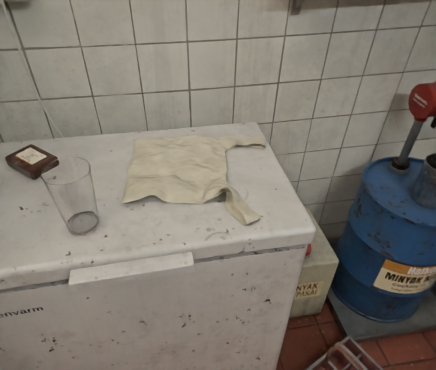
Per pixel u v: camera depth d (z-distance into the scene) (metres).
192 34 1.058
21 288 0.740
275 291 0.920
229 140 1.032
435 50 1.243
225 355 1.095
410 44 1.211
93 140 1.041
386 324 1.511
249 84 1.192
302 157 1.440
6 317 0.782
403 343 1.457
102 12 0.980
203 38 1.071
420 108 1.199
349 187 1.603
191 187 0.866
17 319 0.794
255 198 0.854
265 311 0.974
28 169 0.884
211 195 0.827
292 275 0.887
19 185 0.886
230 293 0.889
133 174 0.918
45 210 0.820
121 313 0.854
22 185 0.886
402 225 1.194
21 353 0.880
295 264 0.860
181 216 0.806
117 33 1.020
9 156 0.923
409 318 1.534
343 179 1.564
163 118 1.213
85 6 0.964
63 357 0.929
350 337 1.400
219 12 1.033
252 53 1.127
